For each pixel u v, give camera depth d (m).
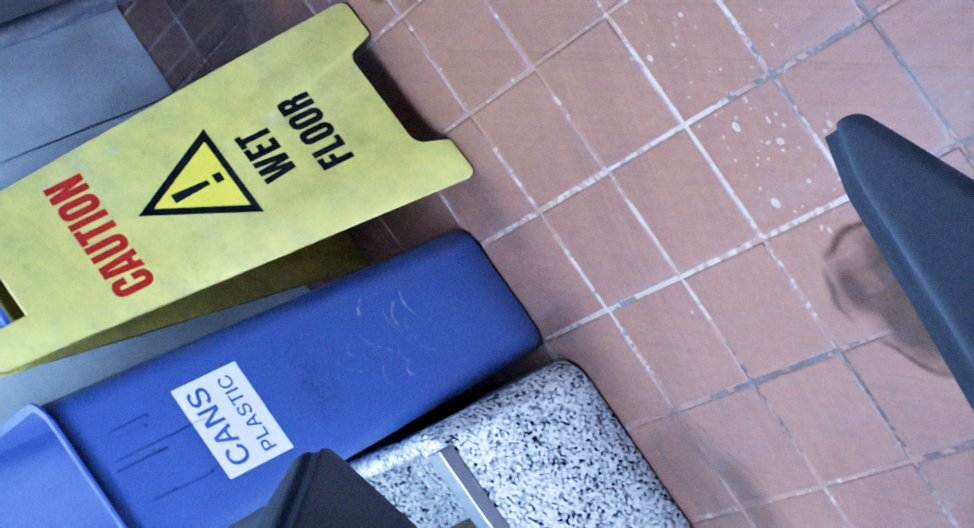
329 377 2.125
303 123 2.191
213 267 2.123
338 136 2.195
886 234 0.094
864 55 1.666
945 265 0.084
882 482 1.941
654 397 2.179
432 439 2.143
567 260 2.175
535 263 2.226
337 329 2.153
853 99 1.704
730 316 1.999
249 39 2.465
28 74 2.598
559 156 2.087
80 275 2.089
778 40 1.740
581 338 2.231
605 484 2.212
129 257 2.106
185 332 2.571
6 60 2.590
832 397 1.936
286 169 2.171
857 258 1.805
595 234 2.108
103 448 1.964
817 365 1.930
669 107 1.907
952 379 1.786
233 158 2.163
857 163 0.105
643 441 2.240
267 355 2.098
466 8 2.078
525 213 2.190
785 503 2.087
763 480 2.097
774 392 2.005
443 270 2.252
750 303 1.963
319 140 2.189
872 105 1.690
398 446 2.206
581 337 2.230
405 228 2.406
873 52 1.656
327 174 2.180
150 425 2.000
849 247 1.806
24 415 1.995
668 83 1.890
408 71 2.225
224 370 2.065
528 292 2.268
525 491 2.160
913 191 0.095
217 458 2.022
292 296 2.665
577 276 2.176
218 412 2.043
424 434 2.155
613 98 1.965
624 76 1.934
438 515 2.612
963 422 1.803
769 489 2.097
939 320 0.081
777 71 1.764
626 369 2.193
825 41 1.697
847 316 1.858
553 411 2.215
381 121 2.211
